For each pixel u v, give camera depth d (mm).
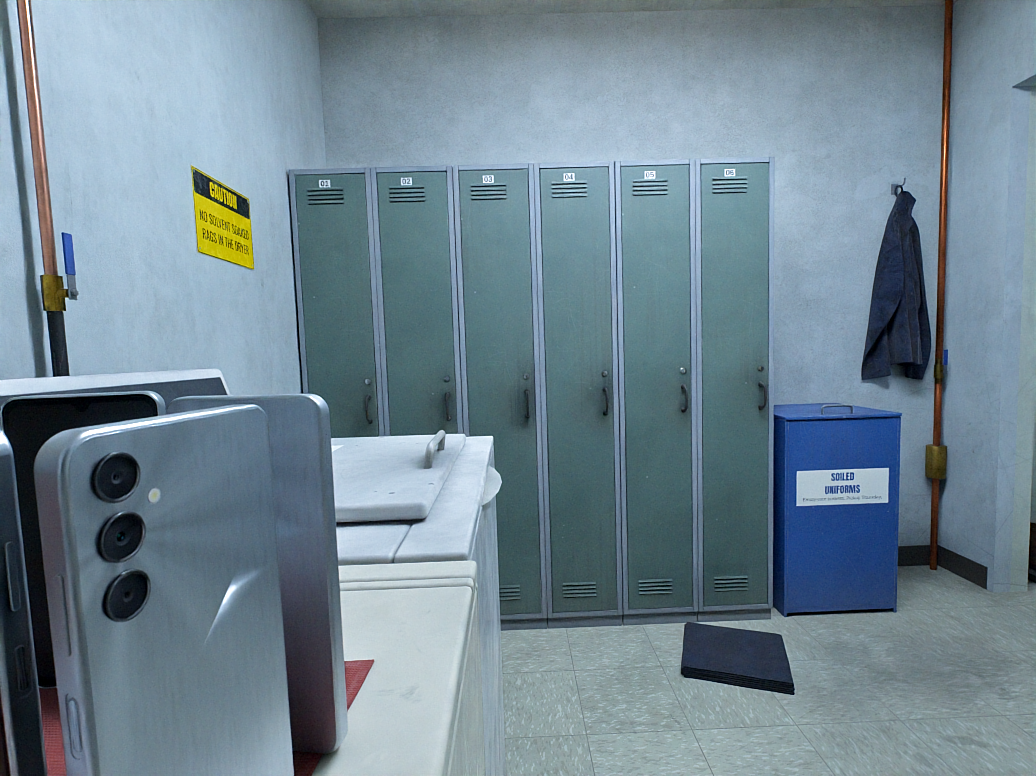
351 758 243
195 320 1343
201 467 164
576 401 2010
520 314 1981
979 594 2251
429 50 2332
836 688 1672
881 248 2398
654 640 1980
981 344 2279
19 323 862
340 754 245
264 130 1766
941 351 2418
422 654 325
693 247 1975
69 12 983
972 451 2342
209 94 1442
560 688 1717
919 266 2405
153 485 146
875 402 2495
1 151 841
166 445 151
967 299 2341
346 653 329
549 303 1980
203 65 1418
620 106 2367
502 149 2371
